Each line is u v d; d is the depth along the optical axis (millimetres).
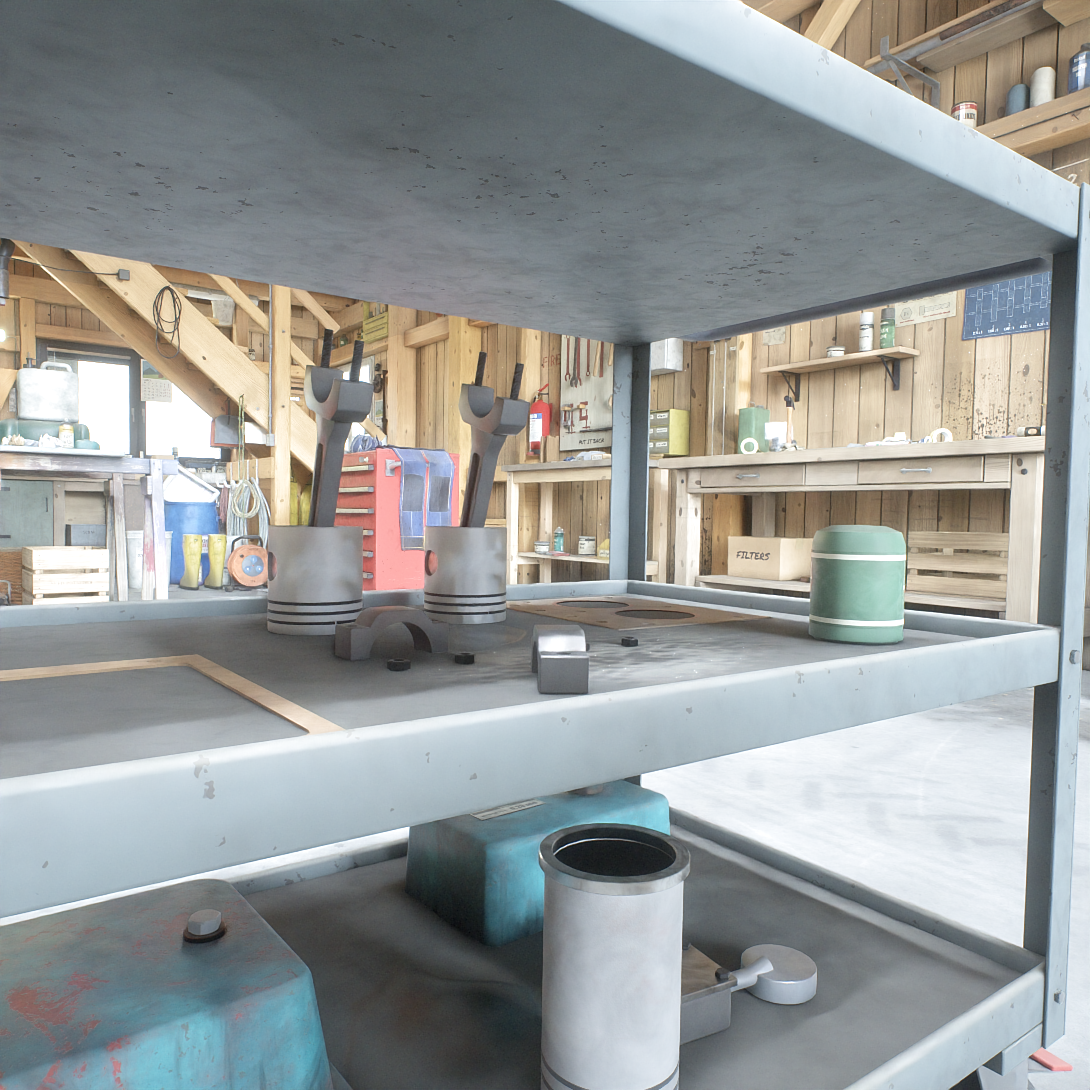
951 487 3124
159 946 569
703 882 891
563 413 6063
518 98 456
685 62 417
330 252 735
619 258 738
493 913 750
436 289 851
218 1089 493
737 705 455
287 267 782
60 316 8218
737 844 977
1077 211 663
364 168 553
